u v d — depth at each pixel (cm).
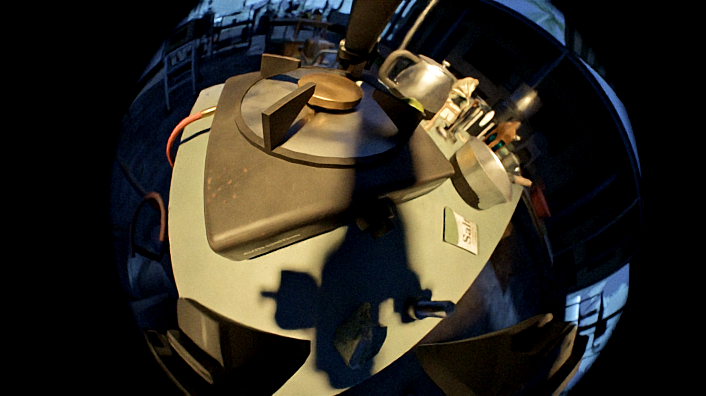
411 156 19.1
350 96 16.0
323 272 16.5
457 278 23.4
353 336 10.7
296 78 17.9
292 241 13.8
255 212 9.5
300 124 14.3
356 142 16.0
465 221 27.5
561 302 154.0
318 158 12.9
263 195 10.3
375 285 18.2
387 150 16.8
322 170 13.3
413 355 76.5
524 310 142.1
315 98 14.3
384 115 20.8
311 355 11.6
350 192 13.5
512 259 169.4
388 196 16.1
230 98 12.1
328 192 12.6
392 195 16.5
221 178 9.1
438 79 32.1
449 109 48.7
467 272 24.8
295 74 18.2
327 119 16.2
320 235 18.2
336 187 13.1
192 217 11.5
